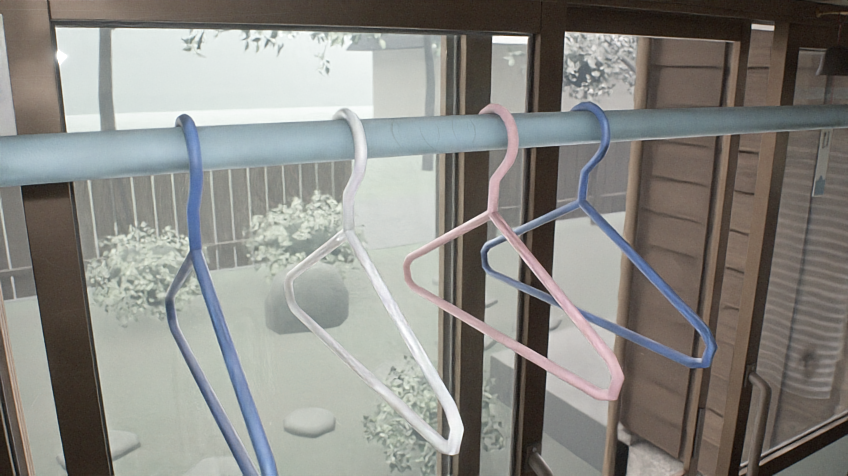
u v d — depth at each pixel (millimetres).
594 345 489
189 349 565
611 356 479
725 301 2981
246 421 370
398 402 477
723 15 1104
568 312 510
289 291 680
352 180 493
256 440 359
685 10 1055
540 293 713
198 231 459
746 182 2817
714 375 3092
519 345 577
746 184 2817
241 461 404
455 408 410
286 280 674
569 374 522
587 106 614
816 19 1245
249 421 368
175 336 596
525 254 551
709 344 527
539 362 550
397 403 476
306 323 633
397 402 477
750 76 2741
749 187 2806
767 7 1152
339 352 566
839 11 1187
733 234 2913
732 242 2920
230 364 394
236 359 398
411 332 450
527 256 549
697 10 1069
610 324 625
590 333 493
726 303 2977
